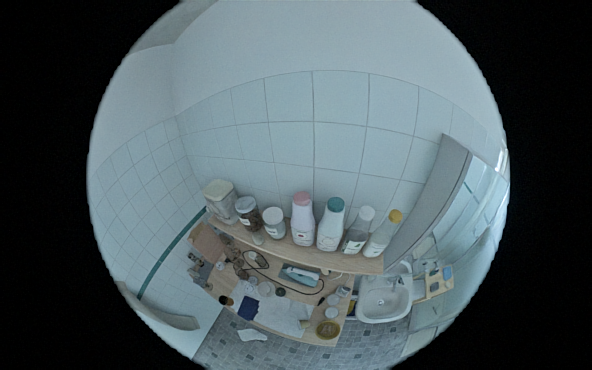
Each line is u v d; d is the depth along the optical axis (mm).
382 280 660
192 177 781
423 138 251
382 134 301
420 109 215
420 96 195
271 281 734
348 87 268
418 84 180
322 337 341
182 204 702
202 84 376
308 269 814
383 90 237
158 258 416
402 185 351
